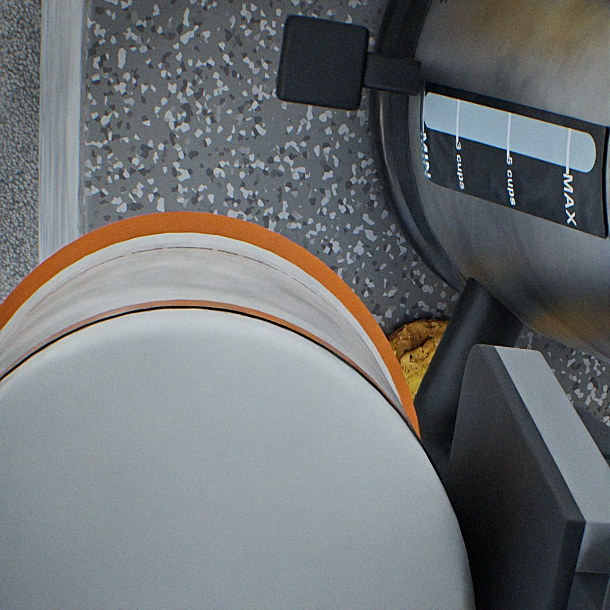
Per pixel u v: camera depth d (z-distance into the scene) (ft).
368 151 1.497
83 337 0.315
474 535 0.395
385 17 1.426
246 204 1.465
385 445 0.332
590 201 1.022
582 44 1.035
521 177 1.126
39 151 3.941
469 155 1.216
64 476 0.315
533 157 1.098
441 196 1.316
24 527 0.315
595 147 1.002
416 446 0.337
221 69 1.406
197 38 1.385
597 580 0.313
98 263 0.471
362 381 0.334
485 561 0.380
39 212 3.960
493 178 1.179
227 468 0.324
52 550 0.317
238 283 0.392
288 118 1.451
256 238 0.532
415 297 1.576
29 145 4.094
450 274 1.532
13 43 3.970
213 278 0.391
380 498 0.334
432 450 1.287
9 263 4.191
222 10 1.385
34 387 0.311
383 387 0.367
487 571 0.377
